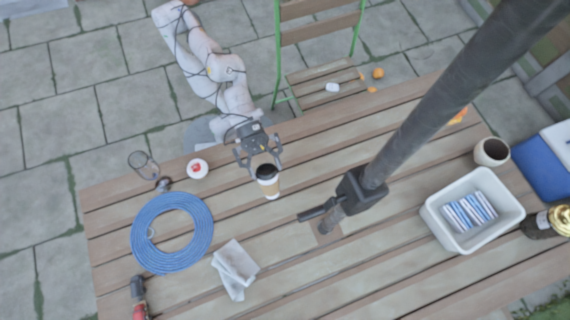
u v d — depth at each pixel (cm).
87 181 177.6
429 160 108.5
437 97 29.6
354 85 151.7
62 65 205.8
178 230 97.2
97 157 183.0
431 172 106.9
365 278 93.7
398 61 215.3
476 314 91.0
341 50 217.5
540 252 100.4
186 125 192.5
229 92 84.2
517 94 208.0
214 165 105.5
